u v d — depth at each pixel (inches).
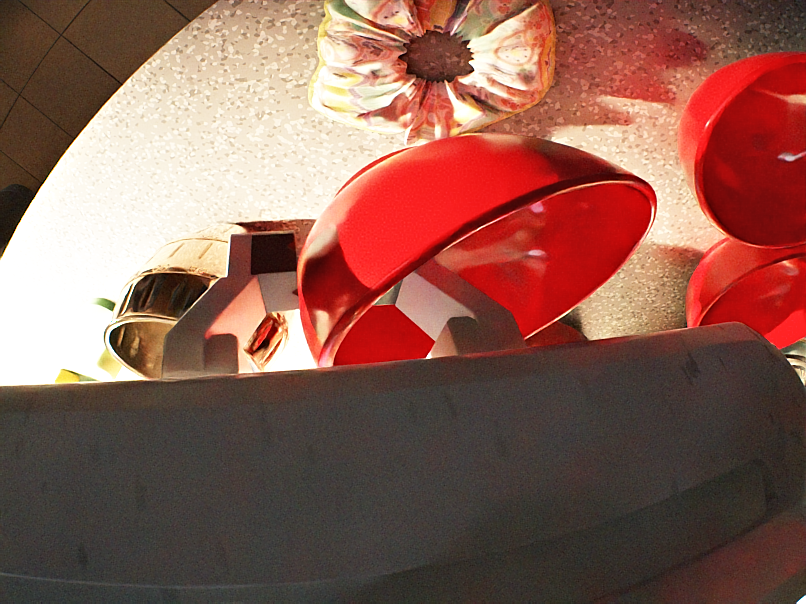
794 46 4.45
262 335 7.79
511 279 6.99
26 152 38.68
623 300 11.09
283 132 7.35
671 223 8.72
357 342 5.95
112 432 2.00
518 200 2.91
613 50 5.50
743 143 6.35
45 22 24.24
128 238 9.69
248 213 9.10
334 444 2.23
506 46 5.18
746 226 6.58
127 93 6.25
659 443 2.52
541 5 4.60
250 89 6.50
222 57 5.85
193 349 2.75
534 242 6.60
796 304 8.85
